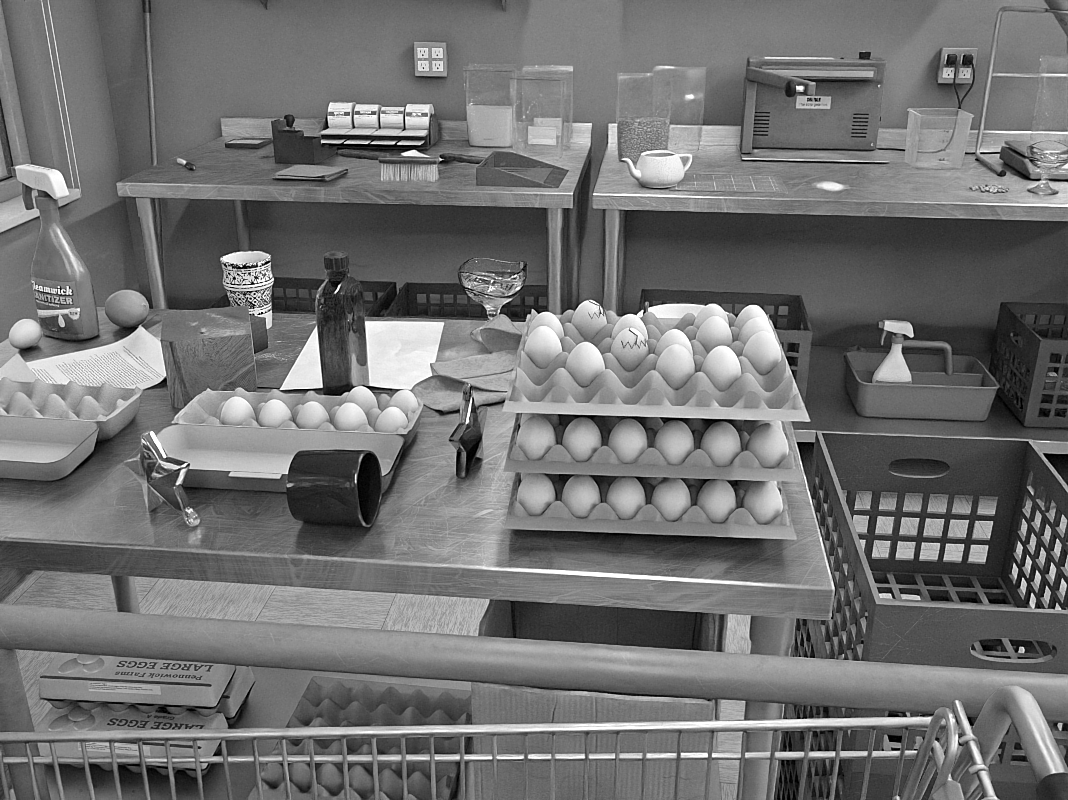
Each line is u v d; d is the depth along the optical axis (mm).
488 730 843
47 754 1694
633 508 1114
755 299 3204
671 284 3560
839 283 3496
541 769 1491
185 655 996
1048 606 1538
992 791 729
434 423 1398
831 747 1463
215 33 3397
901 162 3071
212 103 3487
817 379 3257
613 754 845
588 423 1094
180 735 867
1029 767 1306
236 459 1288
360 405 1340
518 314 3661
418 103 3414
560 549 1107
